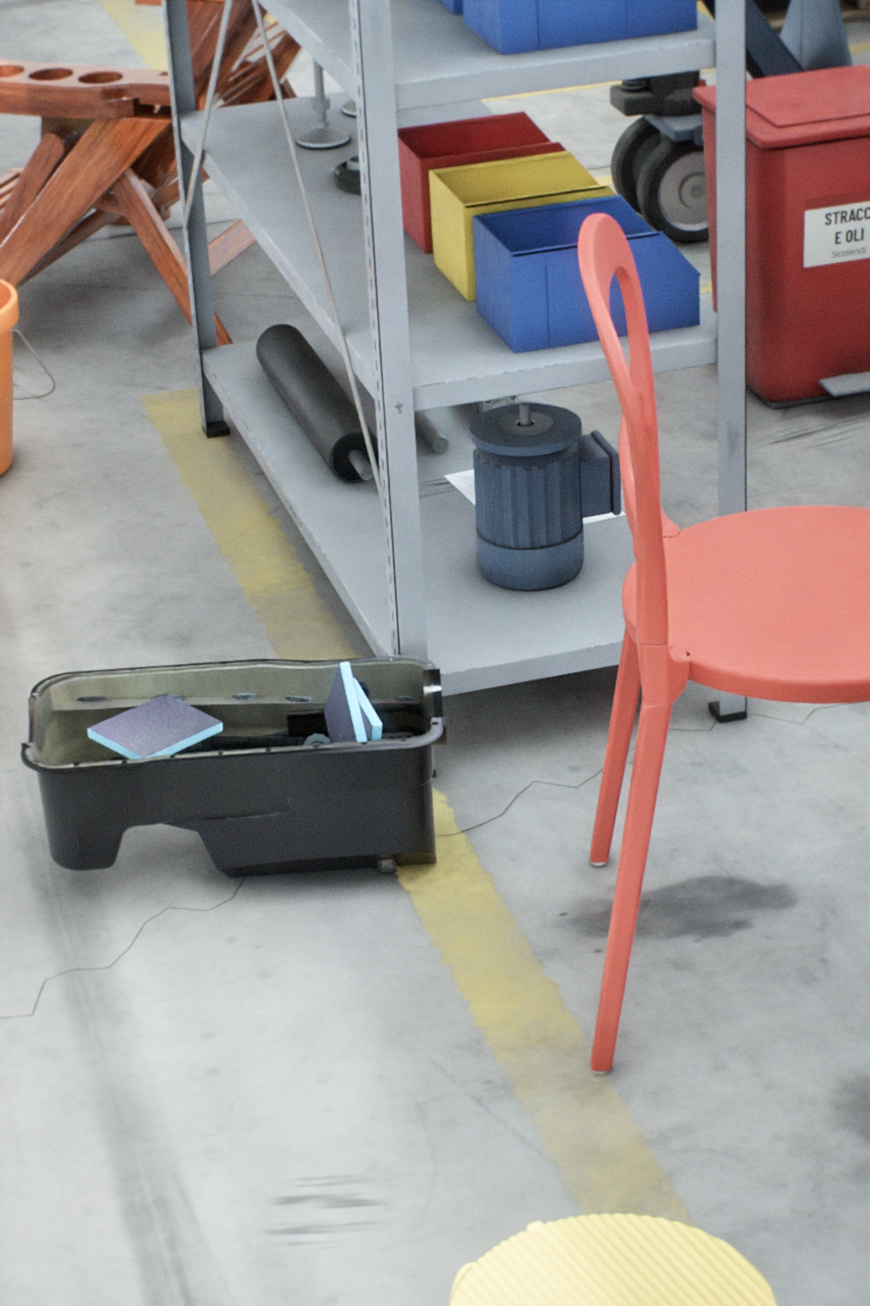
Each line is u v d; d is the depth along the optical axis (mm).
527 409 3642
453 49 3271
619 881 2909
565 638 3575
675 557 3046
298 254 3754
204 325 4508
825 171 4359
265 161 4112
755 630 2896
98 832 3279
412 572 3430
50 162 4767
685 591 2978
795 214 4379
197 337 4479
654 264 3405
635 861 2897
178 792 3265
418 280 3644
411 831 3306
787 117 4369
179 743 3316
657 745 2846
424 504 3952
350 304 3580
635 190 5322
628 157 5287
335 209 3908
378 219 3223
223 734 3457
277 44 4947
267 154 4141
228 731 3457
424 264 3696
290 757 3250
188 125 4287
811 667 2811
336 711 3365
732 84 3273
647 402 3046
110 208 4804
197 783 3260
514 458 3622
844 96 4450
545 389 3379
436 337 3465
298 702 3423
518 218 3491
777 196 4360
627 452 2882
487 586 3716
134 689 3428
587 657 3557
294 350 4274
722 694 3632
